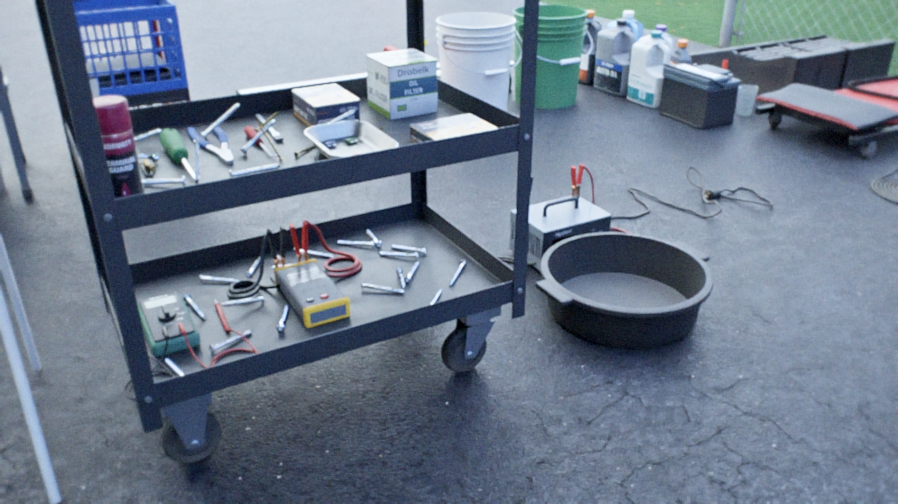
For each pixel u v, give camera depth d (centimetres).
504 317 177.8
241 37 447.6
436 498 128.2
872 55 330.1
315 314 142.0
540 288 169.1
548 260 180.0
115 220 107.7
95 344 168.8
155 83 248.6
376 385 155.4
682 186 246.5
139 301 145.2
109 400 151.6
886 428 143.2
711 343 168.1
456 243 172.2
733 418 145.9
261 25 478.3
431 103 155.5
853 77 329.8
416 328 142.1
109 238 108.3
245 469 134.4
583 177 253.7
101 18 233.8
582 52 349.7
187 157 131.5
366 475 133.0
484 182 250.3
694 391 153.2
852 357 163.2
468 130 136.9
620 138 287.8
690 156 270.6
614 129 297.1
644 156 270.8
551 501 127.5
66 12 94.9
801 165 262.4
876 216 225.7
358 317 146.2
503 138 134.6
